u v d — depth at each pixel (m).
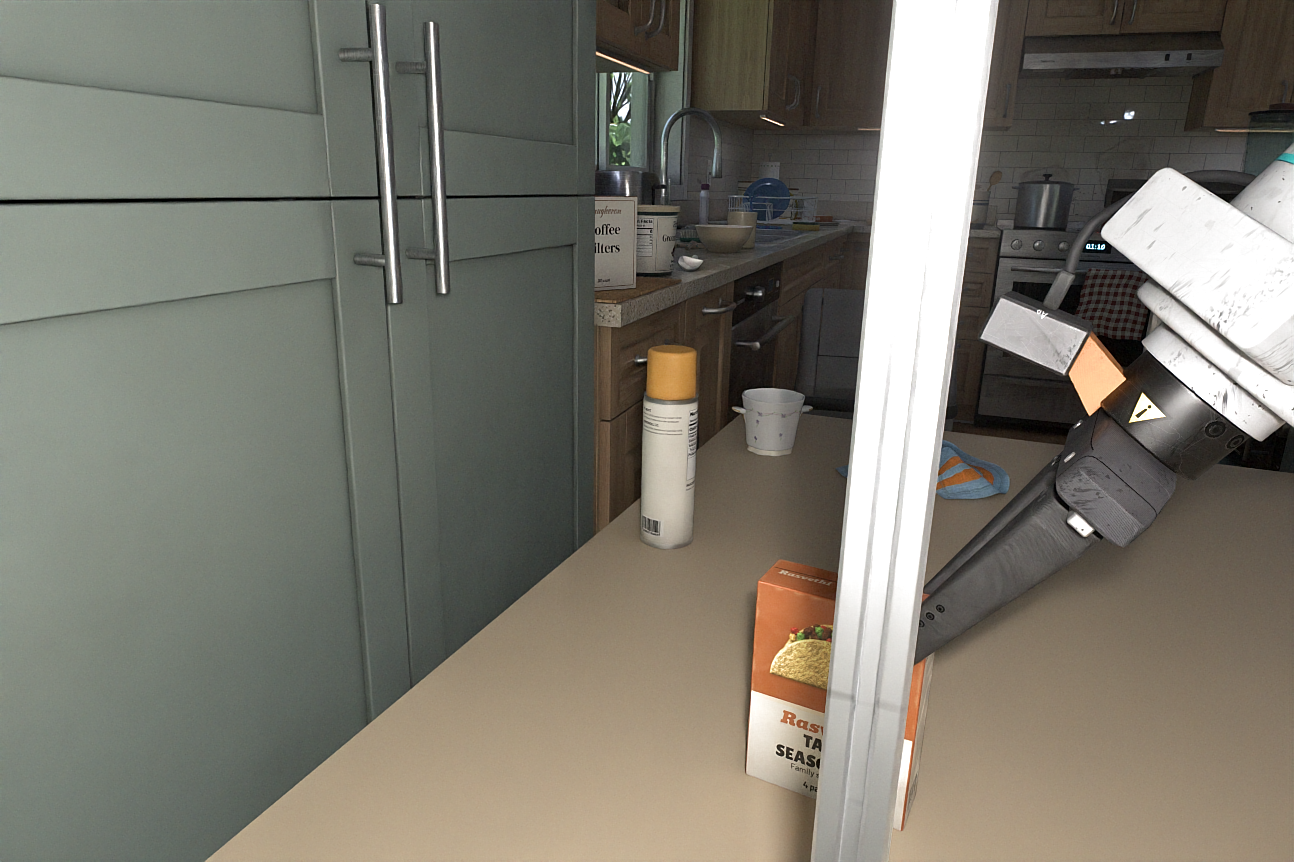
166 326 0.533
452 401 0.865
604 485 1.287
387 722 0.552
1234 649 0.666
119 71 0.484
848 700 0.218
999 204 4.279
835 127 4.236
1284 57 3.498
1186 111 3.920
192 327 0.552
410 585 0.818
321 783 0.495
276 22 0.589
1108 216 0.379
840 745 0.222
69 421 0.480
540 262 1.018
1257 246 0.303
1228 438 0.351
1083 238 0.383
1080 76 3.890
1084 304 3.624
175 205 0.521
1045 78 4.070
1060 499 0.363
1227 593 0.760
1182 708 0.588
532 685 0.596
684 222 3.533
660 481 0.805
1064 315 0.389
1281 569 0.812
